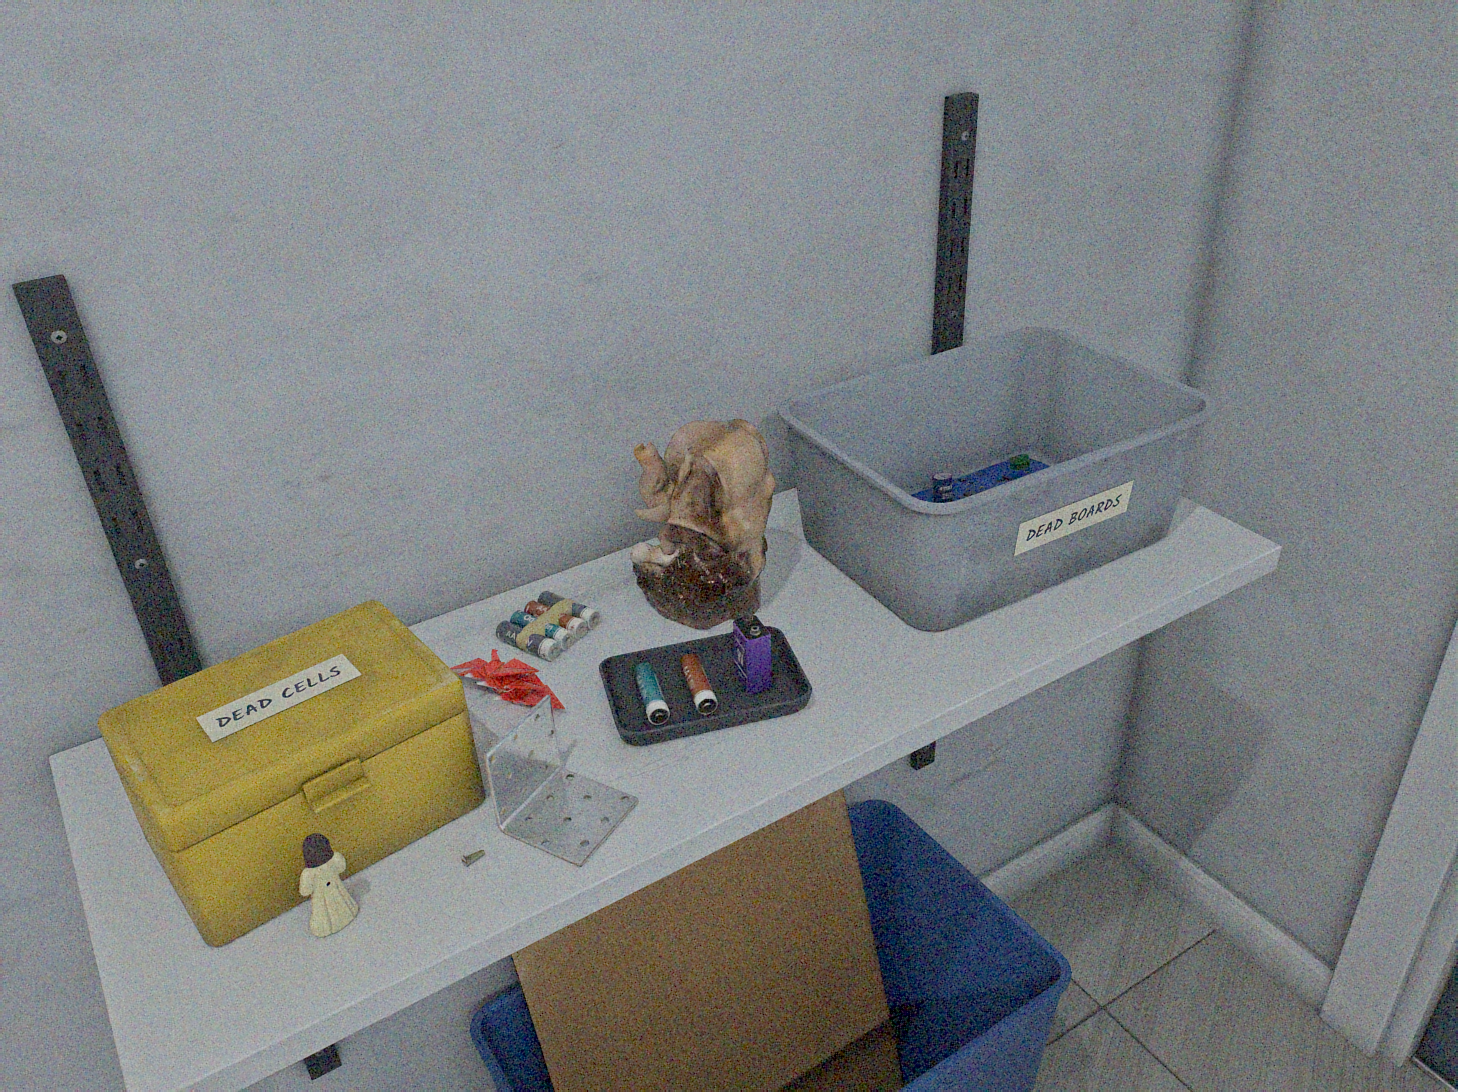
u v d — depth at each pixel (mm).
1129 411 962
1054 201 1061
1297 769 1332
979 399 1017
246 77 673
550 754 734
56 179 645
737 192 880
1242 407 1240
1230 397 1249
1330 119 1063
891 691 805
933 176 973
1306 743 1310
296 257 730
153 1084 579
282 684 682
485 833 710
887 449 985
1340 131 1059
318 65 690
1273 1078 1340
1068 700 1444
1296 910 1401
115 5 625
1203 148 1137
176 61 651
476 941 644
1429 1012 1304
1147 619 873
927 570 818
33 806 793
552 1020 1078
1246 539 944
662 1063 1149
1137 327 1202
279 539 805
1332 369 1140
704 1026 1168
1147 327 1211
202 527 772
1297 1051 1367
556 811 718
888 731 772
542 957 1063
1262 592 1295
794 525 987
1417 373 1071
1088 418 1002
